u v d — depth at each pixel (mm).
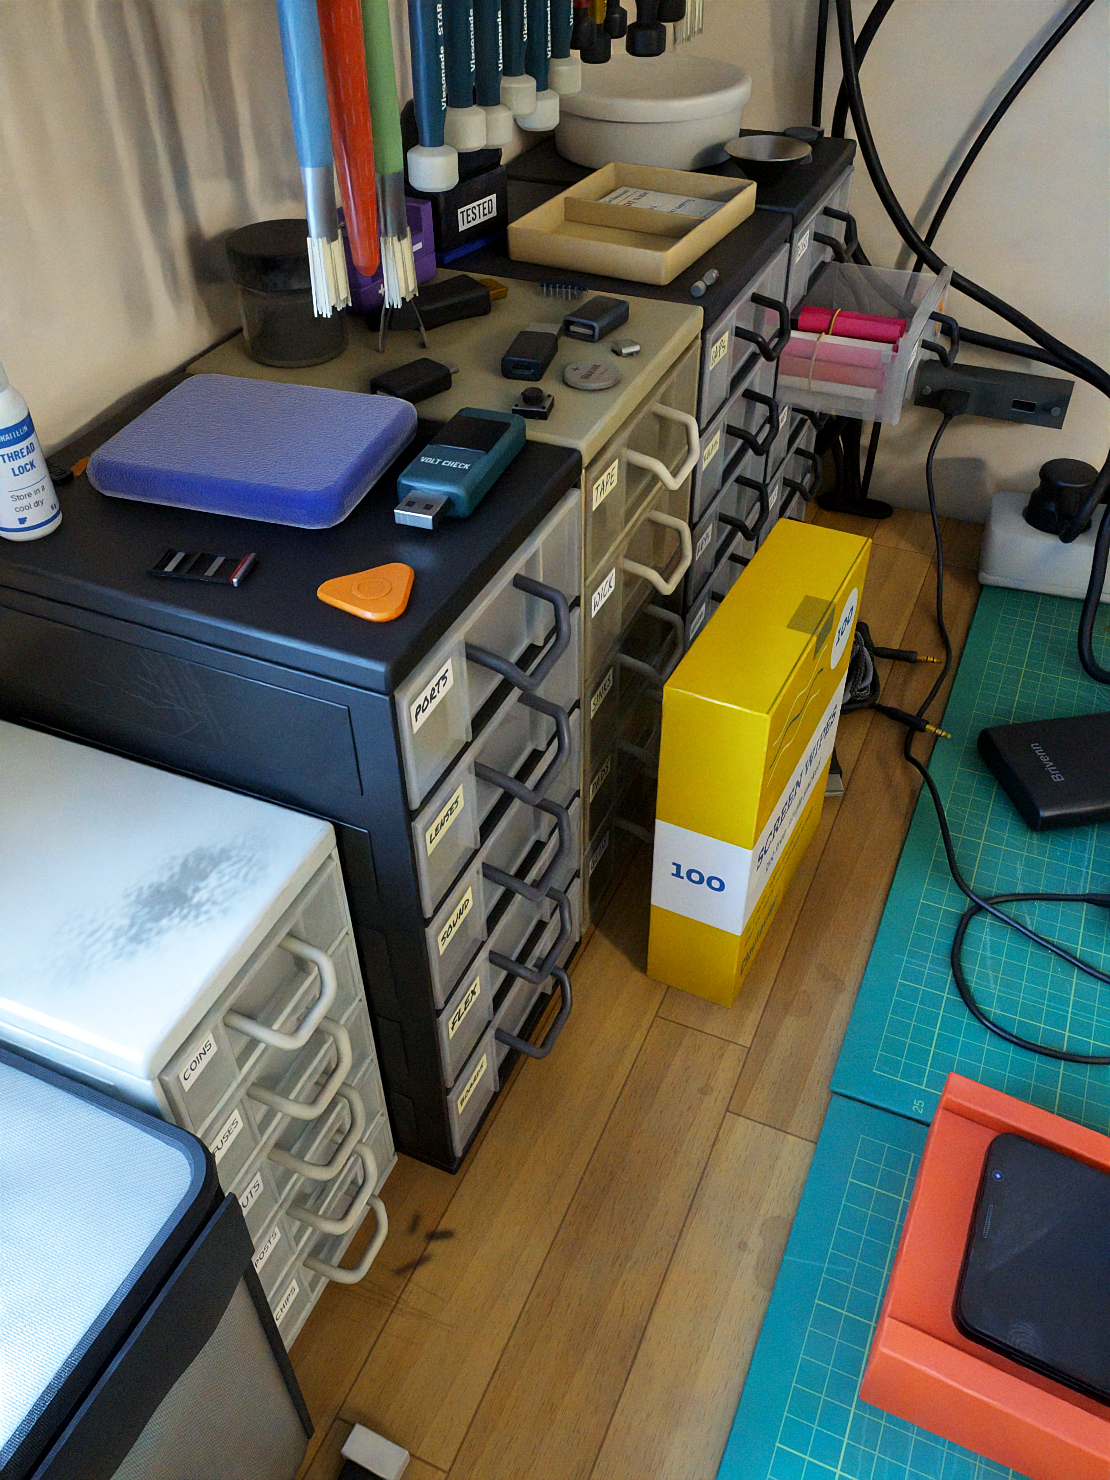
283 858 334
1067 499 696
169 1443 298
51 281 384
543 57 383
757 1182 458
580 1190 457
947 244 722
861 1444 387
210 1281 277
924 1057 496
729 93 588
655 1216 449
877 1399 390
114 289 409
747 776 431
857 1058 496
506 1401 401
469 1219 449
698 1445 390
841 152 627
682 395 497
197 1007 301
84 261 394
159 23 397
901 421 800
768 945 545
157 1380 267
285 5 266
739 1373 407
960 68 663
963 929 542
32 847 339
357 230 313
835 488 830
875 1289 424
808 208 579
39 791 356
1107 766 603
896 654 693
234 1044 339
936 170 699
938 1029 506
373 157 304
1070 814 583
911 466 817
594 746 498
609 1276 432
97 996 300
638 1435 393
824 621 452
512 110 376
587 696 523
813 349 618
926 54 666
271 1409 349
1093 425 752
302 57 272
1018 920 550
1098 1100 479
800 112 709
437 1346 415
